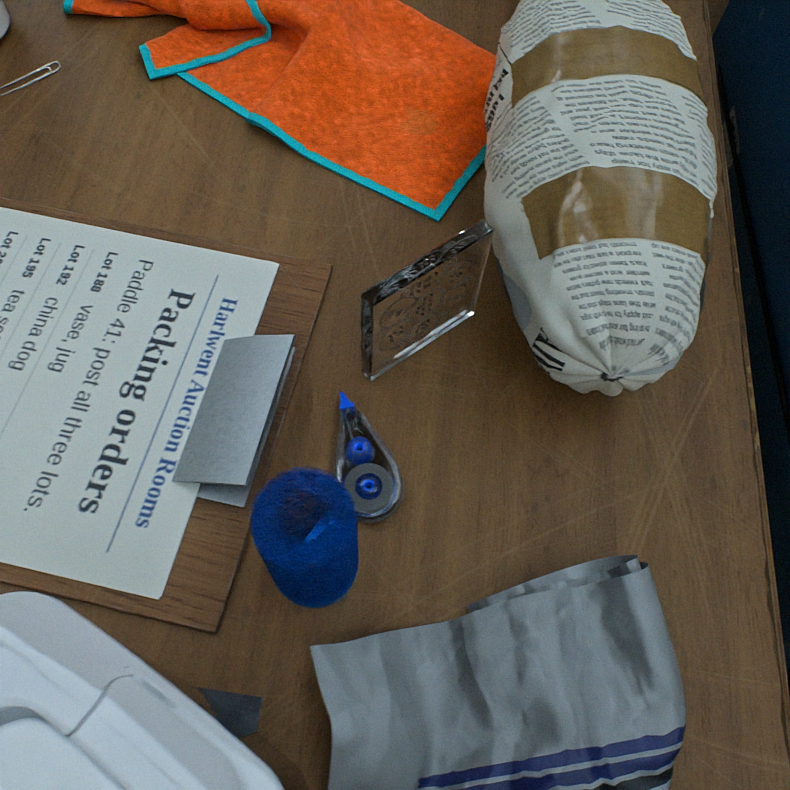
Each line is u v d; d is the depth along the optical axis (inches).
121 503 15.07
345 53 20.19
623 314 13.56
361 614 14.44
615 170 13.89
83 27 21.60
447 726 13.49
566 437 16.26
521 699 12.99
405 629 14.09
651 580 13.13
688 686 14.05
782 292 29.60
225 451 14.96
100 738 6.28
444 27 21.41
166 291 17.39
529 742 12.66
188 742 6.46
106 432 15.76
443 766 13.15
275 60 20.81
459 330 17.40
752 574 15.04
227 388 15.89
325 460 15.84
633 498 15.68
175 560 14.64
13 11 21.81
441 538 15.17
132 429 15.81
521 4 17.00
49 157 19.36
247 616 14.36
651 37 15.44
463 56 20.77
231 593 14.54
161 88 20.60
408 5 22.49
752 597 14.83
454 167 19.53
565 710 12.48
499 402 16.59
